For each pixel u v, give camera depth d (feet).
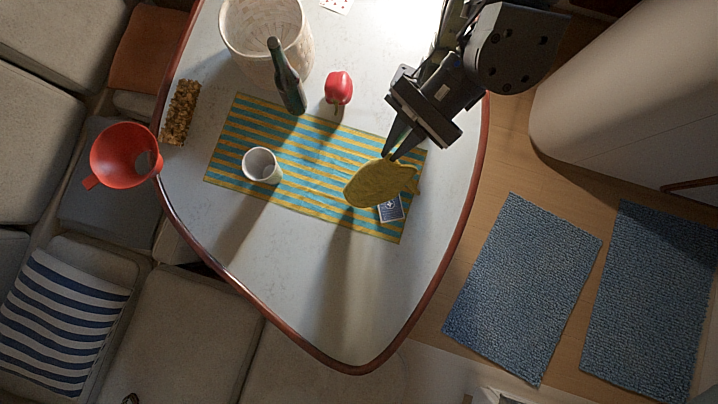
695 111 2.764
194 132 2.456
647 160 3.789
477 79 0.821
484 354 4.396
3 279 3.016
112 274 3.213
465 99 1.033
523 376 4.371
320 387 3.055
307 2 2.594
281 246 2.340
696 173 3.723
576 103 3.631
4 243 2.921
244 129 2.454
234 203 2.383
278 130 2.451
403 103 1.076
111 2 3.187
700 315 4.435
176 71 2.522
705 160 3.416
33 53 2.708
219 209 2.378
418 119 1.073
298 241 2.344
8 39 2.527
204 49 2.545
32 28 2.648
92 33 3.106
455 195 2.383
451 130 1.039
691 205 4.701
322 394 3.047
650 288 4.528
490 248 4.574
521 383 4.382
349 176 2.403
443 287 4.565
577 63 3.764
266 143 2.439
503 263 4.570
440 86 1.022
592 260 4.560
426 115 1.056
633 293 4.488
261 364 3.105
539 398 4.357
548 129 4.202
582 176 4.765
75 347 2.768
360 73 2.513
